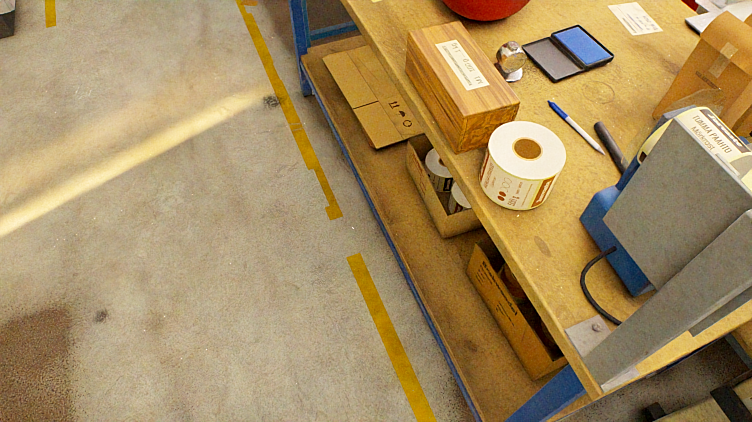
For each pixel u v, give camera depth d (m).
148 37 2.339
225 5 2.485
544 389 0.800
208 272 1.649
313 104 2.094
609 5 1.067
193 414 1.397
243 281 1.633
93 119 2.036
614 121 0.870
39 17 2.429
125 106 2.080
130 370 1.464
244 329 1.541
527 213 0.758
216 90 2.137
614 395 1.438
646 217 0.484
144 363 1.476
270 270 1.657
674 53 0.980
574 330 0.649
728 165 0.449
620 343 0.544
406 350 1.510
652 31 1.017
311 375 1.464
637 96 0.907
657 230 0.475
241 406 1.412
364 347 1.514
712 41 0.717
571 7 1.060
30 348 1.495
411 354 1.503
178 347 1.506
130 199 1.812
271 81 2.171
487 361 1.272
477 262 1.308
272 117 2.050
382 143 1.657
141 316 1.559
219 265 1.665
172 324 1.546
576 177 0.799
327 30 2.073
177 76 2.186
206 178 1.869
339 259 1.683
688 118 0.553
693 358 1.501
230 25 2.393
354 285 1.630
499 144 0.733
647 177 0.466
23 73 2.195
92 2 2.499
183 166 1.901
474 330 1.319
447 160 0.829
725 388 0.797
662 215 0.463
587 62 0.937
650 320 0.486
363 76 1.841
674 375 1.471
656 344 0.488
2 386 1.429
